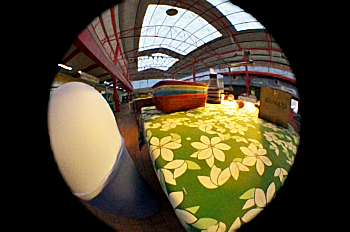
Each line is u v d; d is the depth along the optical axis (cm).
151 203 25.7
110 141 16.5
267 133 12.6
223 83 903.5
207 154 13.8
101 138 12.8
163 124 31.3
